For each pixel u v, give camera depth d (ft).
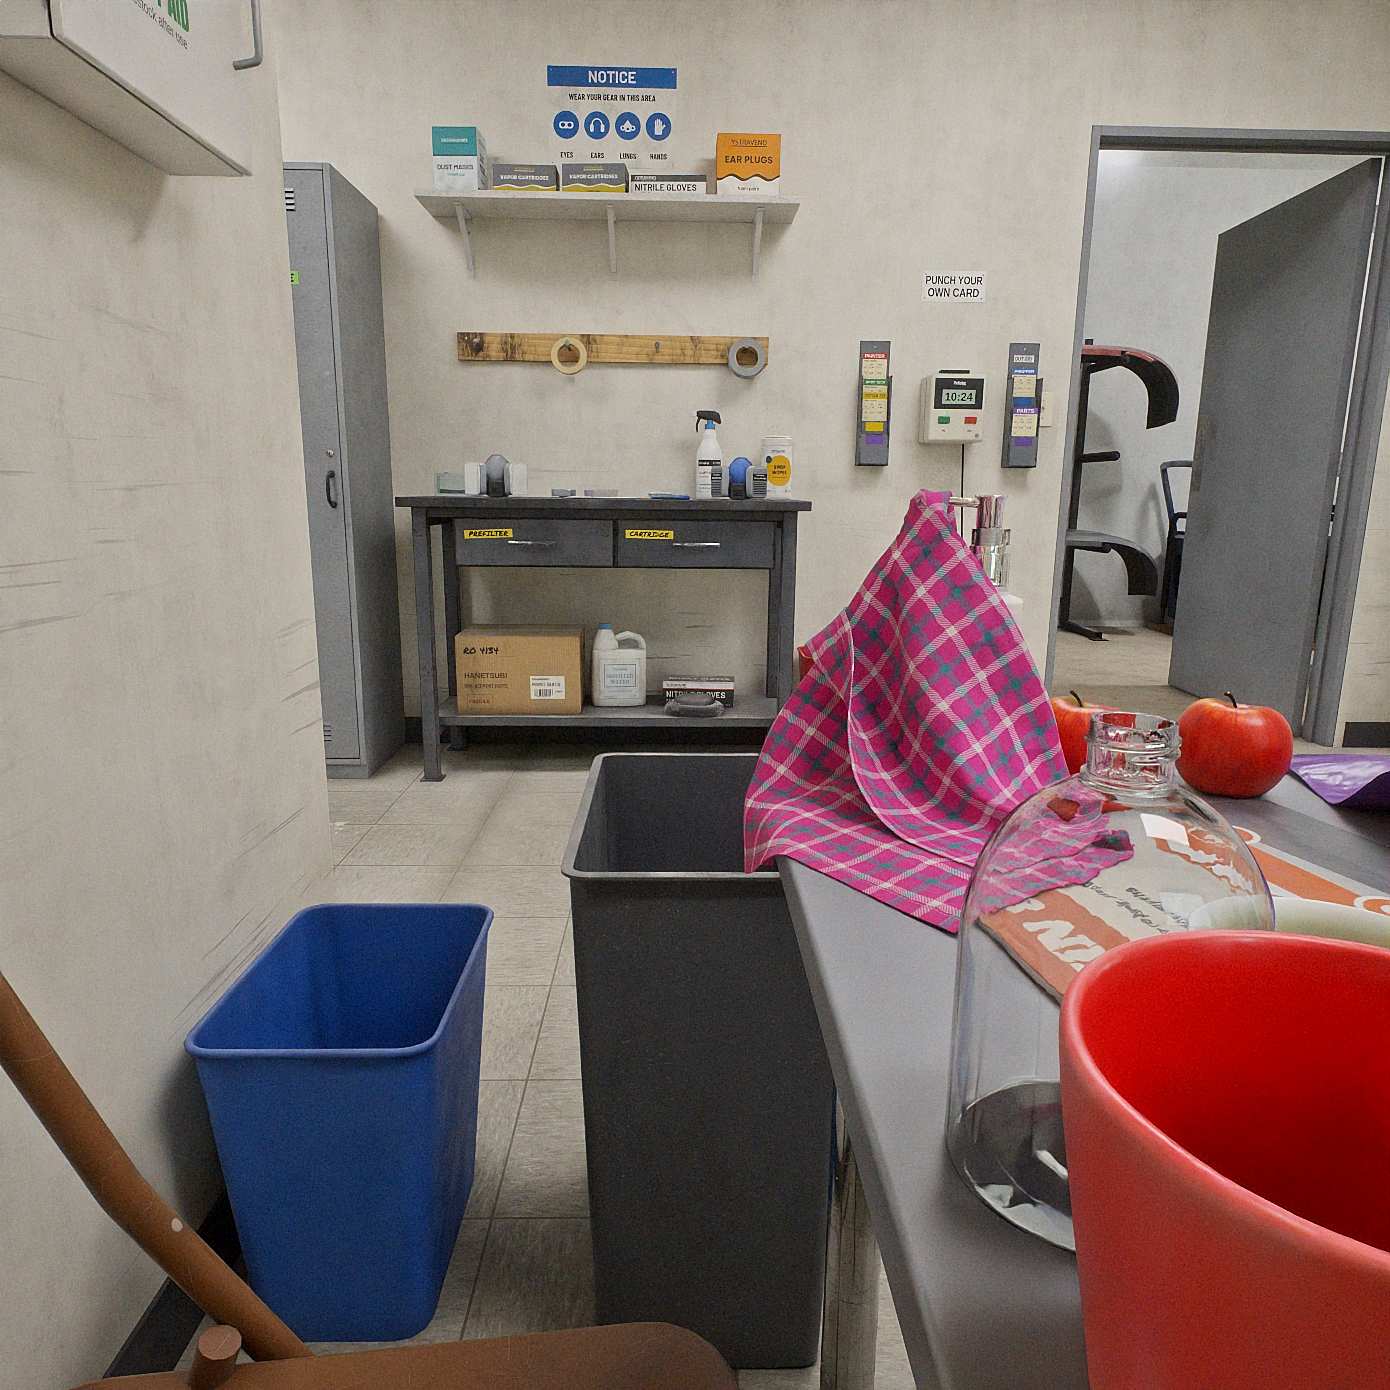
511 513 9.849
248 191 4.026
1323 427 12.045
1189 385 22.023
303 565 4.643
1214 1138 0.712
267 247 4.216
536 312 10.910
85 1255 2.953
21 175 2.637
